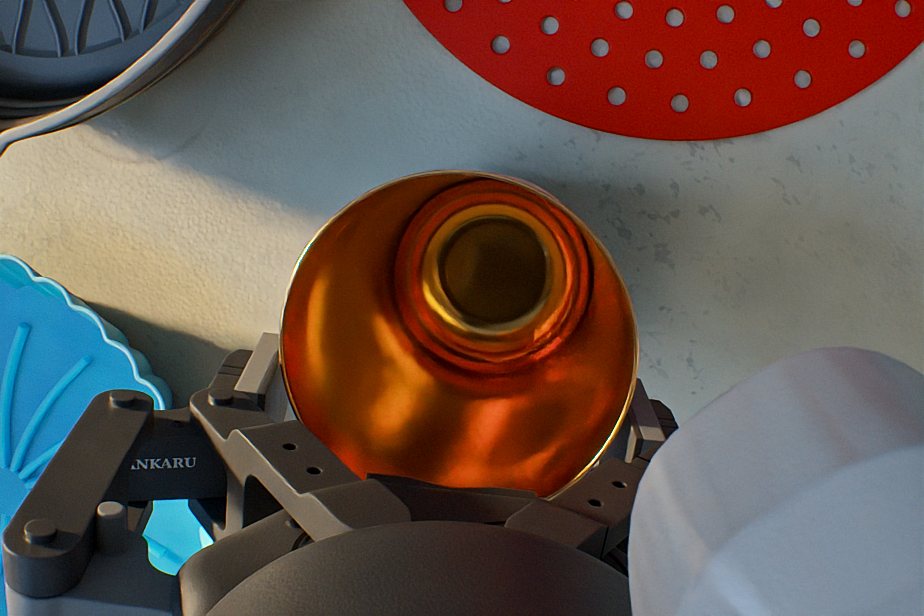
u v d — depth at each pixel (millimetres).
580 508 165
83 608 141
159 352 340
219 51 318
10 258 292
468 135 317
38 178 331
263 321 335
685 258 320
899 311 318
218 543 150
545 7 305
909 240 313
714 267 320
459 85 315
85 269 336
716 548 54
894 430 53
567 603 106
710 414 65
